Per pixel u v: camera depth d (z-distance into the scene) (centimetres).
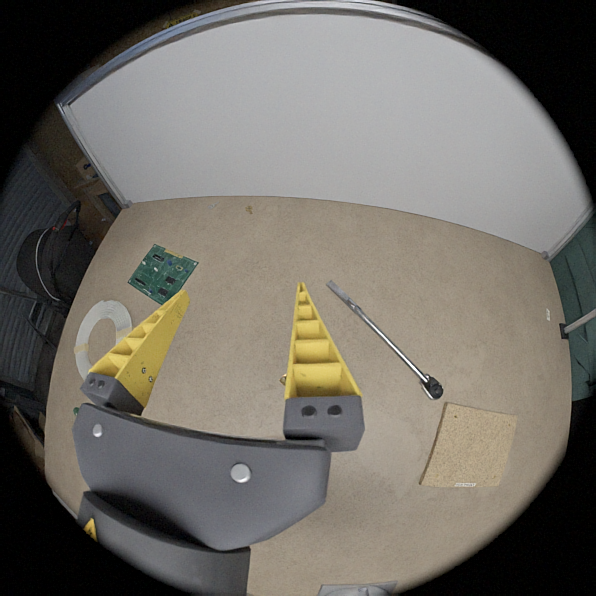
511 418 36.6
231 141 55.2
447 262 58.9
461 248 60.8
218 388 49.0
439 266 58.5
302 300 14.1
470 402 42.2
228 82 38.1
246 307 57.1
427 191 58.0
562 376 37.8
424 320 52.4
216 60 32.0
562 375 37.9
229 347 53.0
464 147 40.7
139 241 71.0
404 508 33.3
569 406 32.1
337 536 31.9
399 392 45.9
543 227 48.1
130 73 30.1
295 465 5.4
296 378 9.3
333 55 29.8
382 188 62.0
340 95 39.1
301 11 20.1
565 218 38.7
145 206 79.7
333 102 41.2
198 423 45.6
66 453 38.2
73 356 53.5
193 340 54.2
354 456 40.8
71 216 152.2
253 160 61.0
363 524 32.8
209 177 68.5
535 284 53.2
